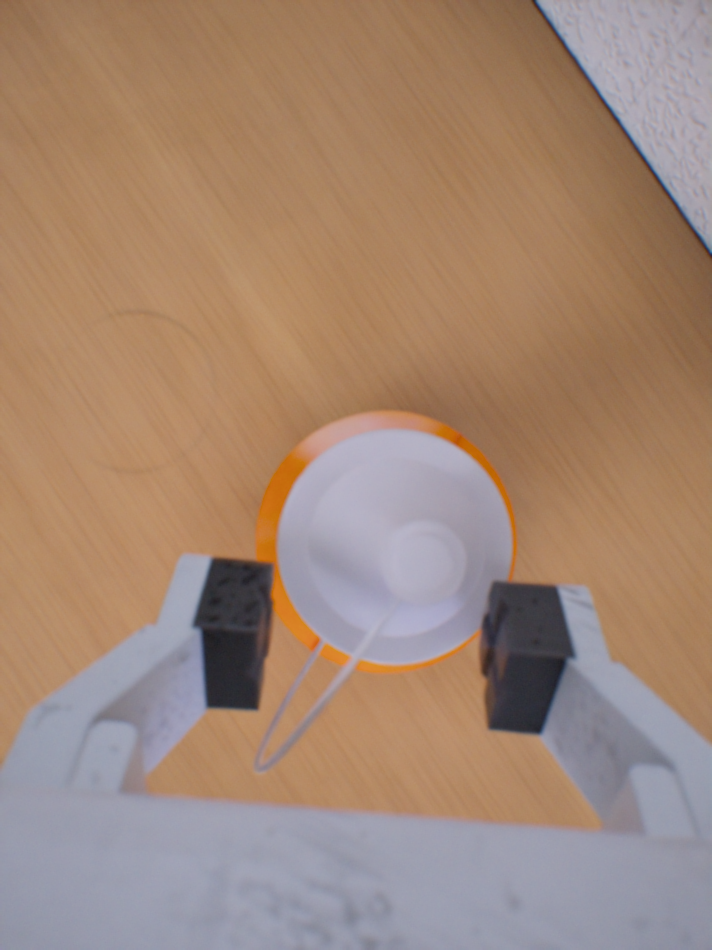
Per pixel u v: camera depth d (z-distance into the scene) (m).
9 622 0.282
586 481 0.291
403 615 0.123
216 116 0.293
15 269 0.288
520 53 0.298
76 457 0.285
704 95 0.255
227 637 0.106
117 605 0.283
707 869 0.073
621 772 0.099
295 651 0.285
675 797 0.087
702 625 0.290
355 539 0.118
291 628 0.146
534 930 0.066
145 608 0.284
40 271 0.288
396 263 0.293
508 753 0.285
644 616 0.289
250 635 0.106
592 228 0.296
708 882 0.071
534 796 0.285
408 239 0.293
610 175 0.297
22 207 0.289
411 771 0.284
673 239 0.296
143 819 0.073
